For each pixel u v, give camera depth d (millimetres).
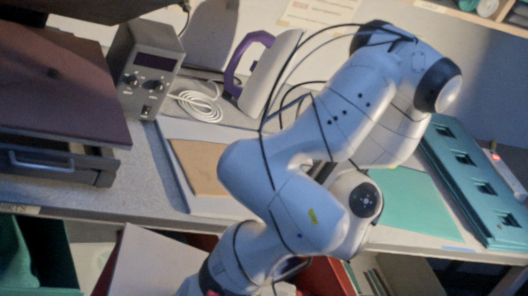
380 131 1656
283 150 1475
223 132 2218
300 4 2431
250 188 1481
